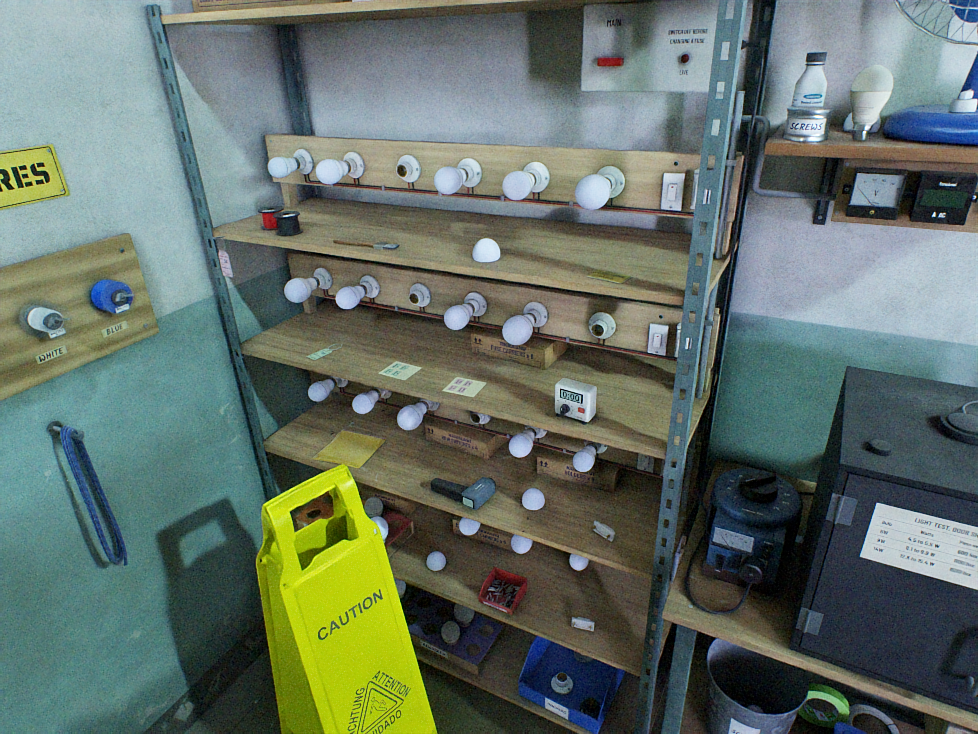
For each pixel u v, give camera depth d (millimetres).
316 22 1571
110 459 1475
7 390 1237
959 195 949
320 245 1404
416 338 1709
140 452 1541
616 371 1506
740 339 1459
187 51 1450
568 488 1622
